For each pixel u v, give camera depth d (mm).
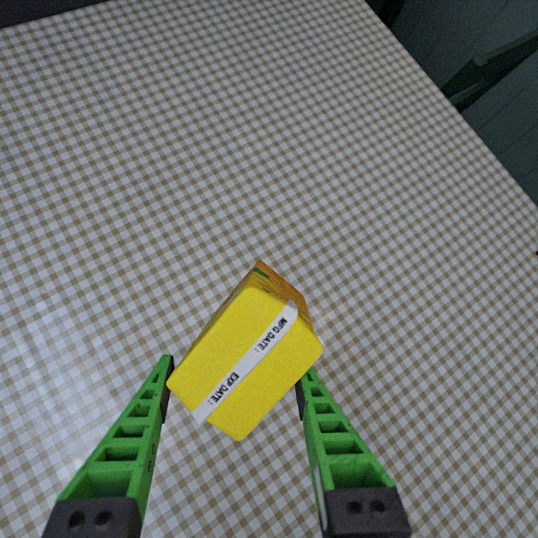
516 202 592
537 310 535
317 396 151
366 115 594
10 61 513
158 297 447
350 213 531
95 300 433
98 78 529
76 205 465
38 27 539
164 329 437
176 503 384
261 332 139
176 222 481
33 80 510
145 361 422
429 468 439
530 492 451
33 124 490
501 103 1188
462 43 1203
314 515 402
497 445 462
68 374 404
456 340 498
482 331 509
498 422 472
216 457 404
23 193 458
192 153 517
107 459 122
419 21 1293
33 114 494
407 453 440
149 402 138
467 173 593
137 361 421
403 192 559
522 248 565
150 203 483
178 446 401
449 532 421
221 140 532
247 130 545
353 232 522
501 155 1270
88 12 563
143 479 114
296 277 486
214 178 511
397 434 445
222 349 141
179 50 571
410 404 459
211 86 559
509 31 1074
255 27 613
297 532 395
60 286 431
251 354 140
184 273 462
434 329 497
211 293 460
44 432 383
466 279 530
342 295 489
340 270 500
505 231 570
